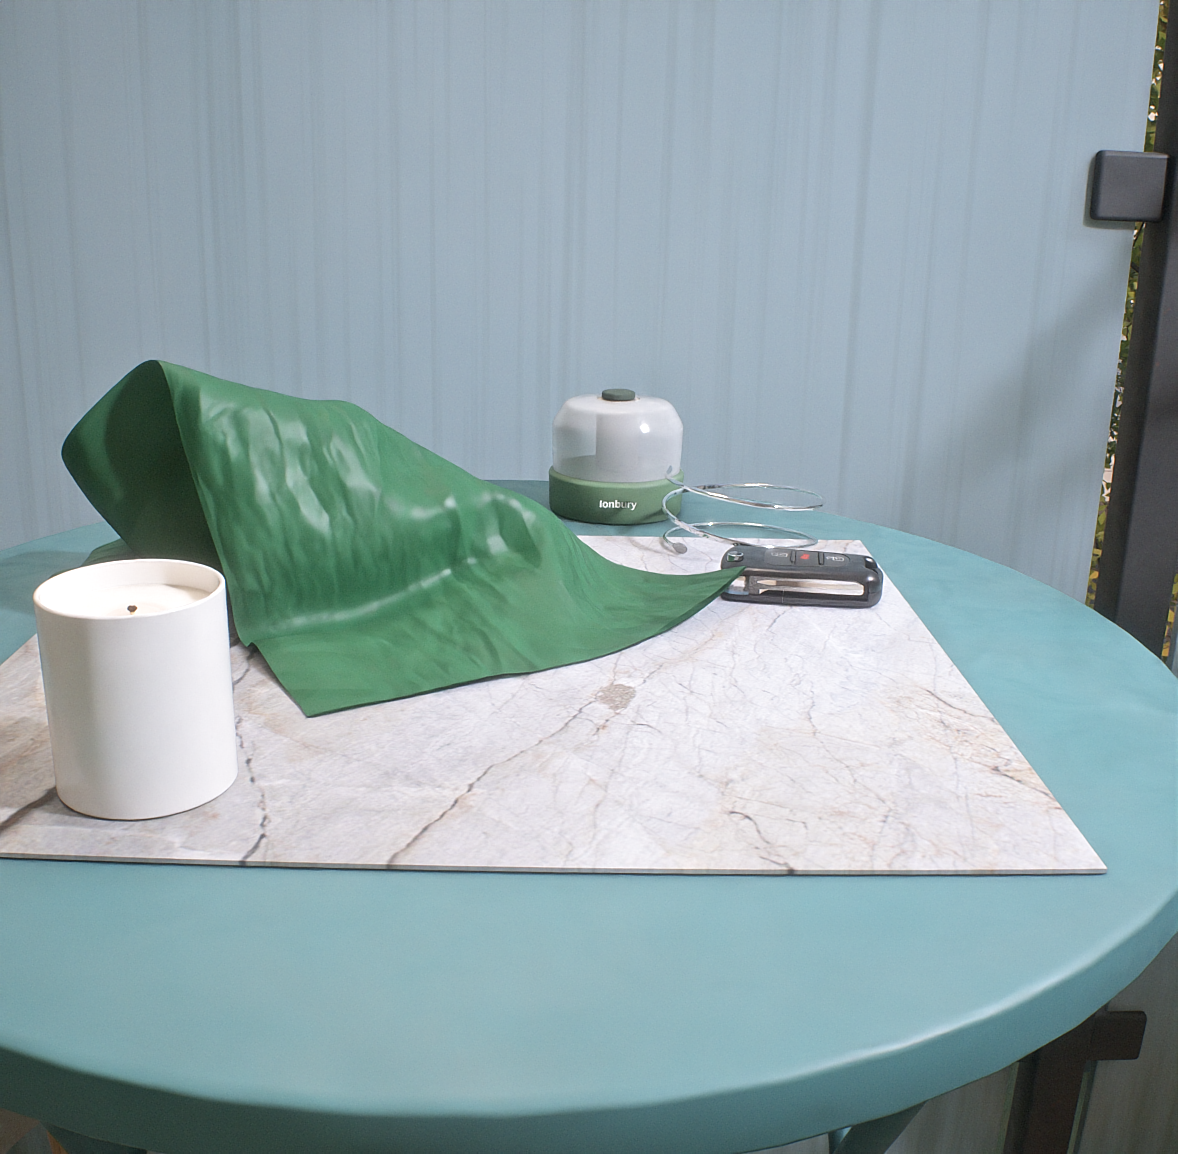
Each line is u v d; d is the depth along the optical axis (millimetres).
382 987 305
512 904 342
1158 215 804
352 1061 279
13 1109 286
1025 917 339
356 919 333
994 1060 307
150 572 408
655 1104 272
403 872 356
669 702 469
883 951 323
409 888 348
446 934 328
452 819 382
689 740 438
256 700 462
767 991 307
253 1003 297
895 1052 289
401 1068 277
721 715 459
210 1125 271
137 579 408
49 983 301
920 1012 299
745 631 543
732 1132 279
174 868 354
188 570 405
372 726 443
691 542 670
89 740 367
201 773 381
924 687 487
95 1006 294
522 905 342
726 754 428
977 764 423
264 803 388
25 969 306
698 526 702
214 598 376
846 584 569
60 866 353
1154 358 825
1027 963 318
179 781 376
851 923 336
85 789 373
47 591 383
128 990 300
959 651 531
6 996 295
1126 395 864
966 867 359
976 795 402
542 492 774
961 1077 302
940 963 318
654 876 357
